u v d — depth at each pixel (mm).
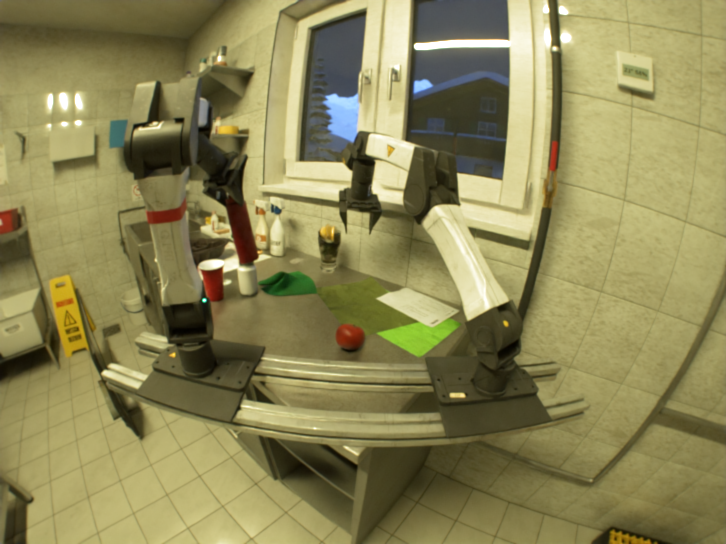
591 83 444
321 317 730
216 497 826
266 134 1225
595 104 458
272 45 1044
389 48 864
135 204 1880
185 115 250
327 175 1184
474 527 783
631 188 463
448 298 871
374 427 368
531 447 780
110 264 1790
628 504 514
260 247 1220
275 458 811
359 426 368
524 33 563
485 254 764
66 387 1026
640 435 468
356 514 533
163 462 897
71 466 621
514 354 404
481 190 823
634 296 510
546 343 701
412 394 488
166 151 250
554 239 632
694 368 388
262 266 1035
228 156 567
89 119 1258
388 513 884
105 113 1357
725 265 309
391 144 549
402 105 895
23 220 992
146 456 887
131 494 666
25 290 1089
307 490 841
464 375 462
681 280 408
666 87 313
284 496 918
